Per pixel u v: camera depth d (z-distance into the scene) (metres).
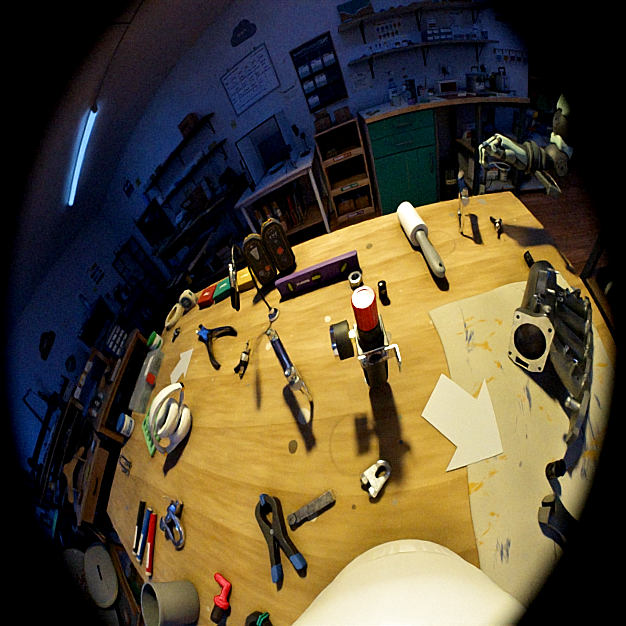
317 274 0.480
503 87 0.782
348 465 0.269
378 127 1.304
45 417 1.155
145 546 0.295
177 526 0.291
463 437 0.210
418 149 1.344
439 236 0.409
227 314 0.625
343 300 0.439
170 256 2.439
